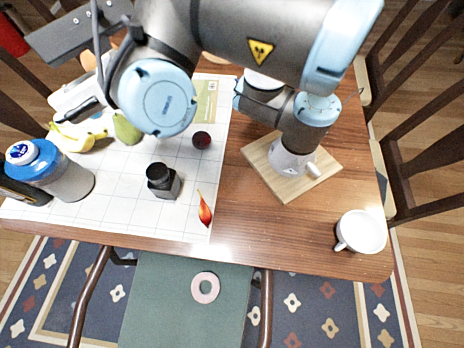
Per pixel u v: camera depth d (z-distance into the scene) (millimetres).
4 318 1081
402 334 1020
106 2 237
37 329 1057
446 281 1123
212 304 691
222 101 702
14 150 410
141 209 537
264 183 564
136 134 594
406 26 2185
